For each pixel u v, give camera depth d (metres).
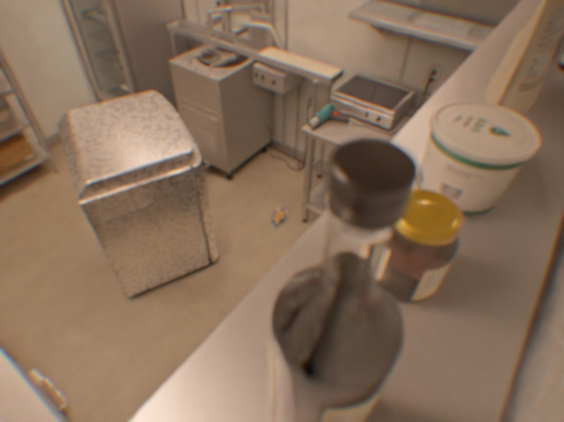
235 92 2.757
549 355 0.348
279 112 3.269
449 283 0.445
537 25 0.508
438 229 0.356
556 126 0.676
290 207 3.040
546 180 0.574
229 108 2.783
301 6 2.565
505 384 0.364
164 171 1.950
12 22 2.906
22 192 3.160
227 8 2.566
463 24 1.969
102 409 1.992
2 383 1.256
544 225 0.509
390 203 0.132
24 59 3.088
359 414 0.238
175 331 2.301
